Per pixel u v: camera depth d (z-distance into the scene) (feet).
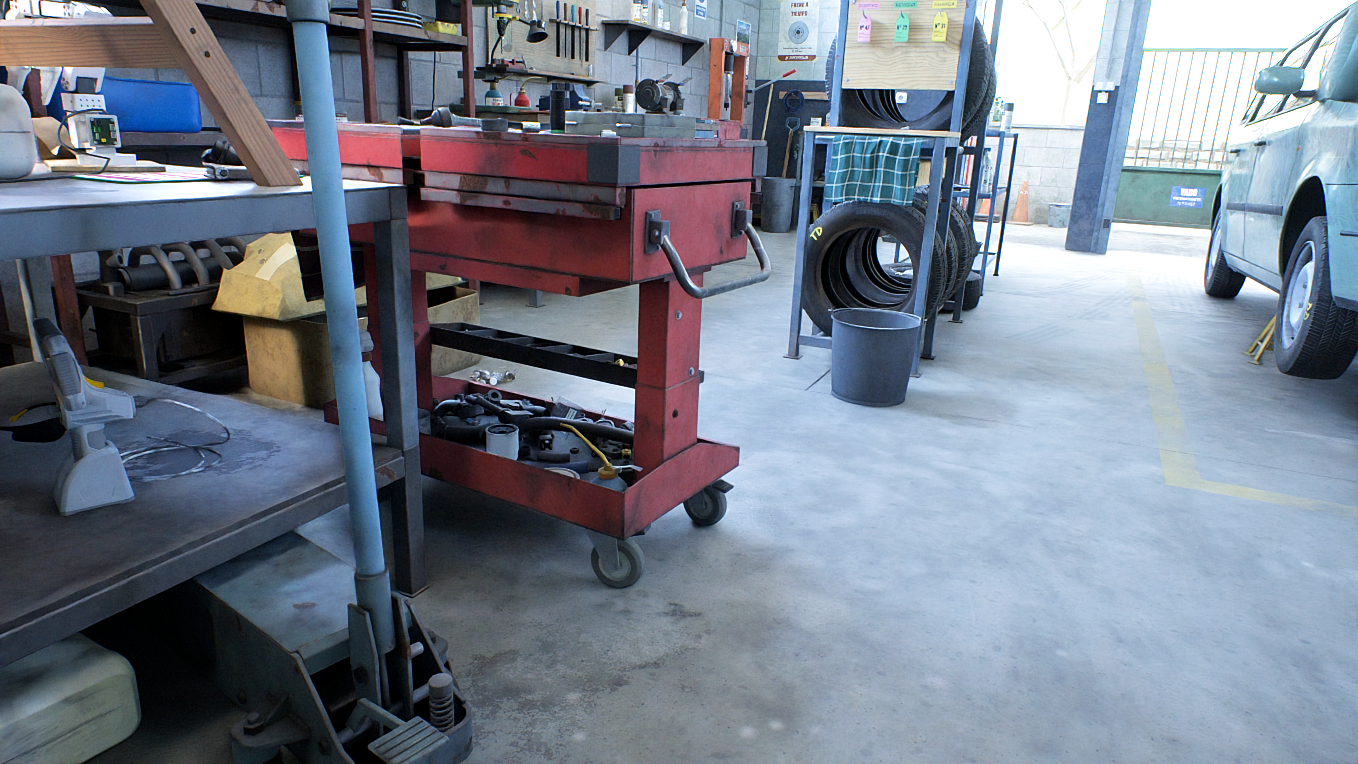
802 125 25.785
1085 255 22.536
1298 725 4.367
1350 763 4.110
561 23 16.398
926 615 5.230
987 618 5.226
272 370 8.522
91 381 4.002
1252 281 19.239
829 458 7.695
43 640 3.261
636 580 5.327
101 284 8.117
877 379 9.101
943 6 10.244
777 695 4.430
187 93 8.831
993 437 8.418
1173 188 28.869
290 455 4.774
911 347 9.135
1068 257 21.997
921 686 4.552
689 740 4.078
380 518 6.191
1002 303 15.387
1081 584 5.676
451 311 9.577
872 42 10.684
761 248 5.393
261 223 3.834
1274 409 9.722
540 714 4.214
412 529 5.094
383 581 3.482
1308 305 9.394
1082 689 4.583
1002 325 13.551
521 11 15.321
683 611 5.163
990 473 7.504
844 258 12.140
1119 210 29.709
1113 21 21.800
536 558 5.717
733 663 4.680
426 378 6.797
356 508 3.380
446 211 5.141
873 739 4.137
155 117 8.544
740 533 6.192
